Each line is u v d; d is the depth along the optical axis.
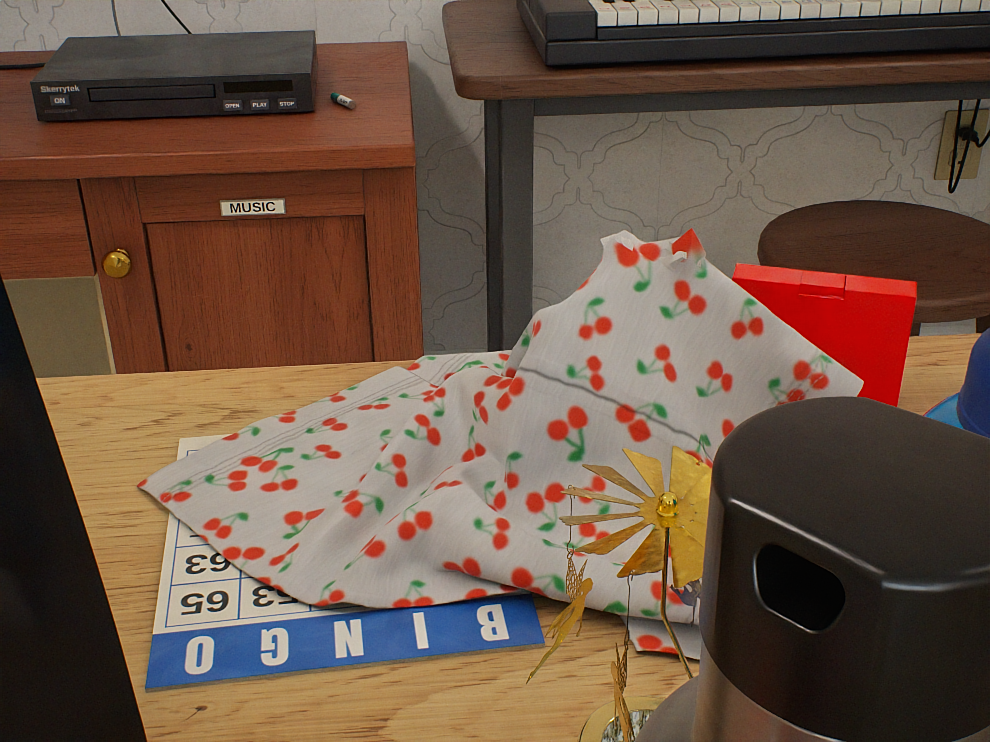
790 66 1.412
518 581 0.487
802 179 1.960
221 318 1.491
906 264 1.457
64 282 1.906
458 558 0.495
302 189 1.412
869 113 1.916
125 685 0.387
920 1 1.412
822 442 0.184
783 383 0.537
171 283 1.463
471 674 0.460
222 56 1.513
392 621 0.483
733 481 0.176
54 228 1.411
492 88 1.392
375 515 0.529
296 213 1.425
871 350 0.613
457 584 0.499
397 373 0.655
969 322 2.114
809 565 0.178
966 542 0.162
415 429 0.562
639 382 0.519
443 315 2.026
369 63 1.667
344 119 1.451
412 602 0.491
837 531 0.165
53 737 0.379
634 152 1.915
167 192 1.401
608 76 1.397
